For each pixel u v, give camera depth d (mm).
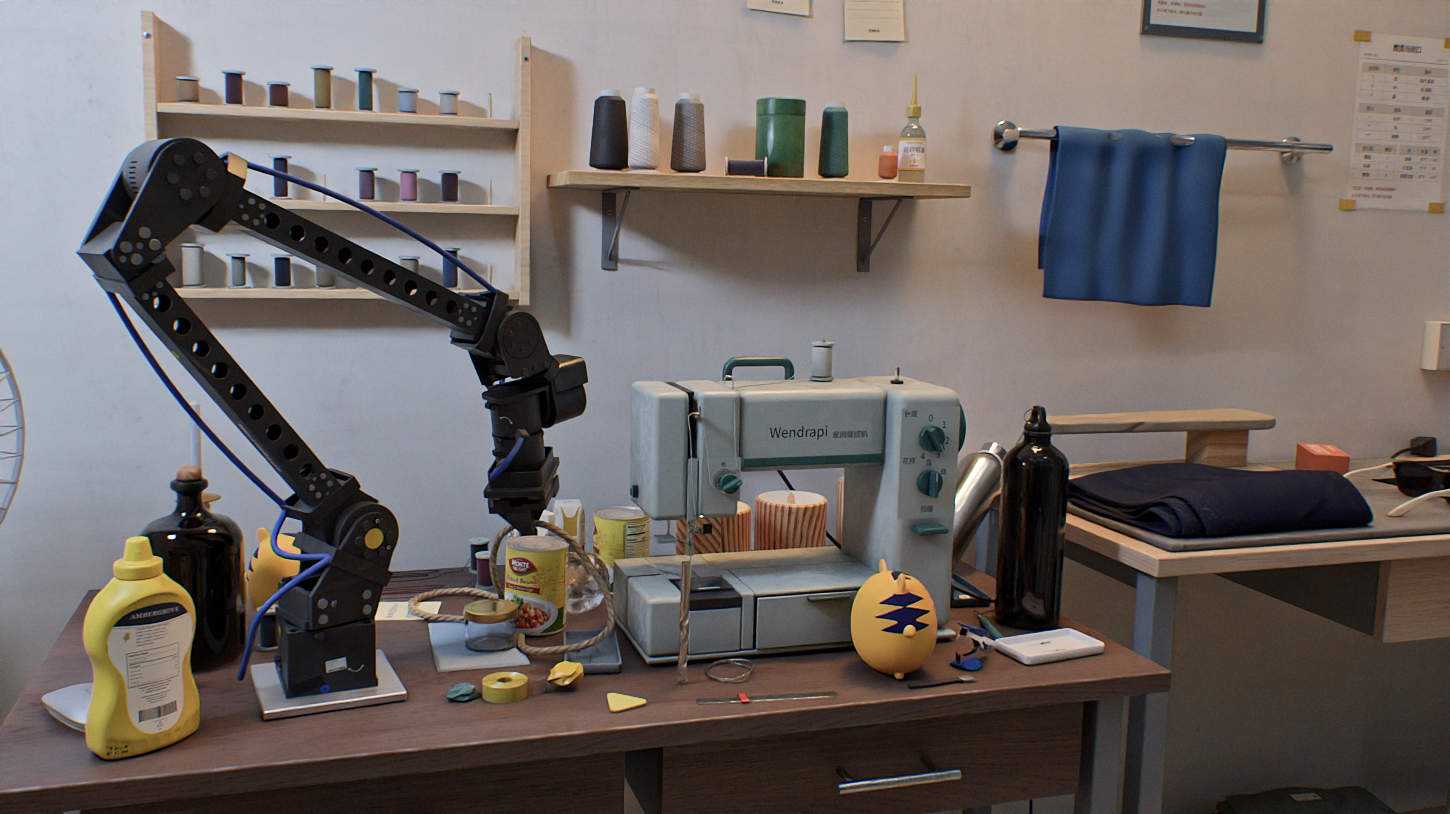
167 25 1531
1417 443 2188
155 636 1083
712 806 1251
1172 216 1920
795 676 1312
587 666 1302
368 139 1620
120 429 1575
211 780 1060
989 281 1923
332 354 1641
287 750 1101
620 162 1652
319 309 1629
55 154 1513
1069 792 1382
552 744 1149
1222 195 2032
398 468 1686
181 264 1571
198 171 1067
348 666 1217
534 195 1694
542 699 1233
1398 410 2203
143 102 1491
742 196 1784
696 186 1596
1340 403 2162
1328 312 2128
